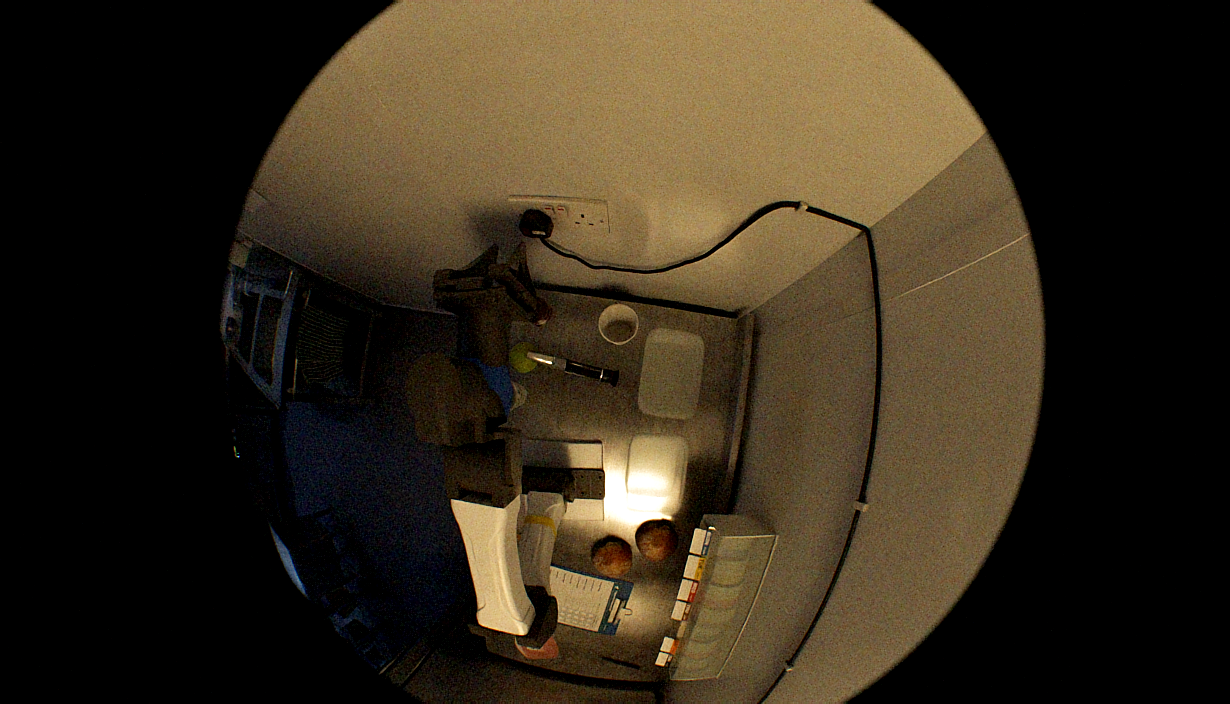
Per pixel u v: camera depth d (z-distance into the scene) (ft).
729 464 2.067
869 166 0.676
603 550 2.006
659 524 2.130
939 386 0.579
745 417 2.253
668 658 1.309
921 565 0.401
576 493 2.115
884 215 0.869
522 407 2.291
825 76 0.438
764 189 0.999
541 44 0.494
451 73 0.538
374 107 0.557
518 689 1.432
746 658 1.010
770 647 0.891
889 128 0.487
